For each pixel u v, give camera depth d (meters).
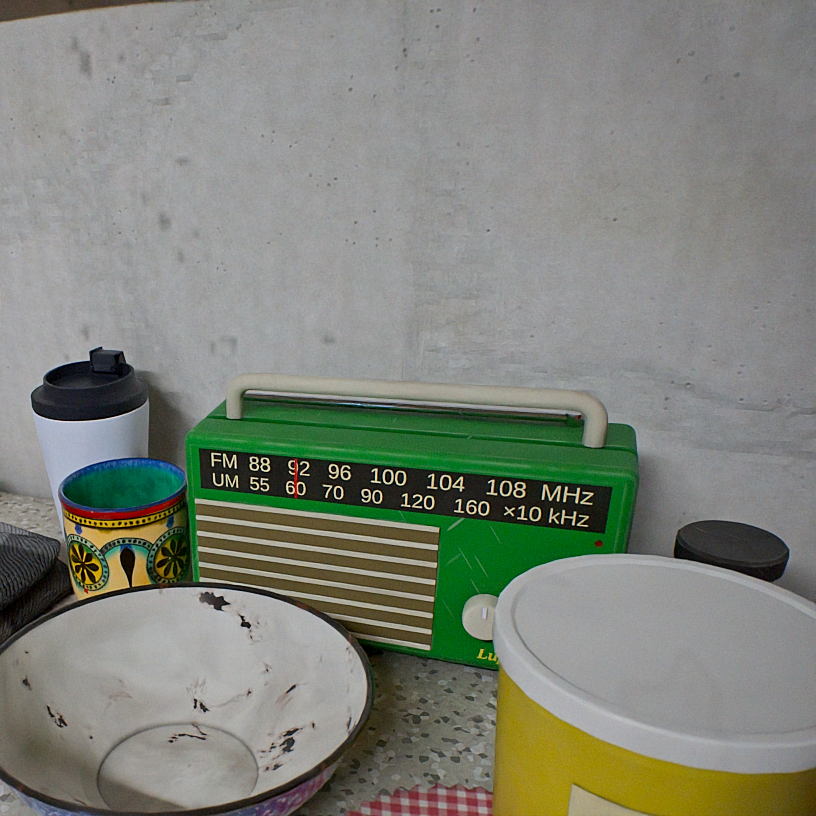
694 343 0.496
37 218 0.672
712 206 0.465
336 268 0.576
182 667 0.496
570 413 0.476
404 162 0.531
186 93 0.578
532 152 0.494
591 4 0.454
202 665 0.494
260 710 0.465
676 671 0.320
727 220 0.465
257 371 0.635
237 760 0.446
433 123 0.515
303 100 0.543
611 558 0.395
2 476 0.801
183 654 0.500
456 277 0.546
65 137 0.629
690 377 0.506
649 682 0.315
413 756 0.447
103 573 0.549
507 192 0.509
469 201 0.523
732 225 0.464
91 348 0.694
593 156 0.481
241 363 0.639
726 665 0.322
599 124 0.474
